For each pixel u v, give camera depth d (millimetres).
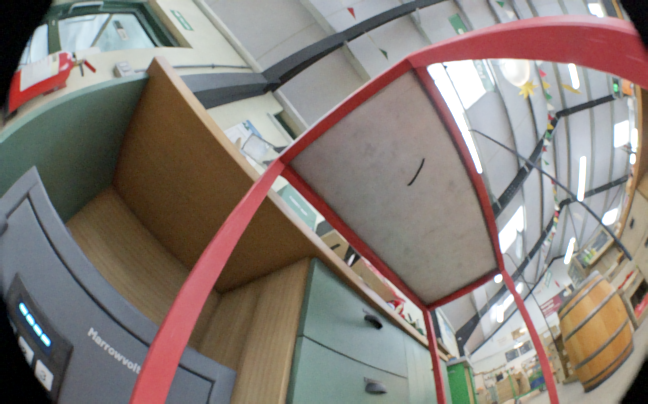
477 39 110
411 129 397
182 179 418
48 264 58
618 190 3008
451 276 632
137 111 323
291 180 448
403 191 473
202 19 1461
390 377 476
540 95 3450
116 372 80
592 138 3225
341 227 508
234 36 1827
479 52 121
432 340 601
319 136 396
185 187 430
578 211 5044
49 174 123
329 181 471
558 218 5358
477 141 3129
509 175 3841
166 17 951
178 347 113
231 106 1344
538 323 5627
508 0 2312
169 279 525
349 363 385
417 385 582
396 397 437
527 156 3880
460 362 1135
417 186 464
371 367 438
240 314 492
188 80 732
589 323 548
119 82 207
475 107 3049
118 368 85
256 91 1803
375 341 524
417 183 460
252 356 342
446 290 676
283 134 1890
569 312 815
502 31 78
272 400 234
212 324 539
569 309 826
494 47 99
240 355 361
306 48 1739
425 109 372
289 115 2288
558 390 832
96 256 320
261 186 330
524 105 3371
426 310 711
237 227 246
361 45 2330
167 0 959
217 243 209
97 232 348
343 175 461
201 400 143
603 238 1339
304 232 482
